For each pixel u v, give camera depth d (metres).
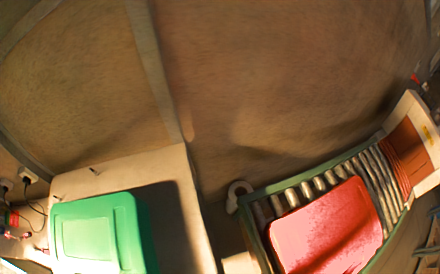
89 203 0.240
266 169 0.922
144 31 0.165
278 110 0.458
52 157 0.311
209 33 0.222
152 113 0.334
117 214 0.237
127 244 0.207
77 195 0.307
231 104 0.384
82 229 0.208
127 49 0.200
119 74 0.231
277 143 0.656
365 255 0.247
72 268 0.150
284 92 0.395
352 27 0.220
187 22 0.196
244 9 0.194
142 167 0.361
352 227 0.319
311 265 0.280
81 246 0.187
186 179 0.344
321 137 0.781
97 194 0.314
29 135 0.211
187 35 0.215
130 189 0.327
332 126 0.703
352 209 0.353
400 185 0.436
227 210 1.123
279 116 0.487
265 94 0.384
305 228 0.343
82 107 0.249
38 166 0.270
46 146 0.271
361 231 0.303
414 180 0.364
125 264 0.185
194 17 0.192
